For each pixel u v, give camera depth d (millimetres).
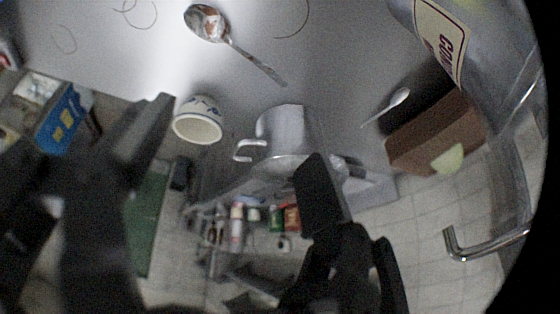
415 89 216
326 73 235
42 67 260
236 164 903
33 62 246
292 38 200
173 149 2639
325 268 50
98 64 258
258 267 1239
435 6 57
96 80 291
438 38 69
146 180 2754
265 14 180
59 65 258
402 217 463
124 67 263
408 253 360
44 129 951
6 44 165
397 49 173
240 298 1127
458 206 247
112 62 254
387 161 448
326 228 56
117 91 314
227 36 198
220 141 1474
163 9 183
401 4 99
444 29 58
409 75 199
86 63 256
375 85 233
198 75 268
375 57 194
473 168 229
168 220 2456
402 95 228
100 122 2253
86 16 182
